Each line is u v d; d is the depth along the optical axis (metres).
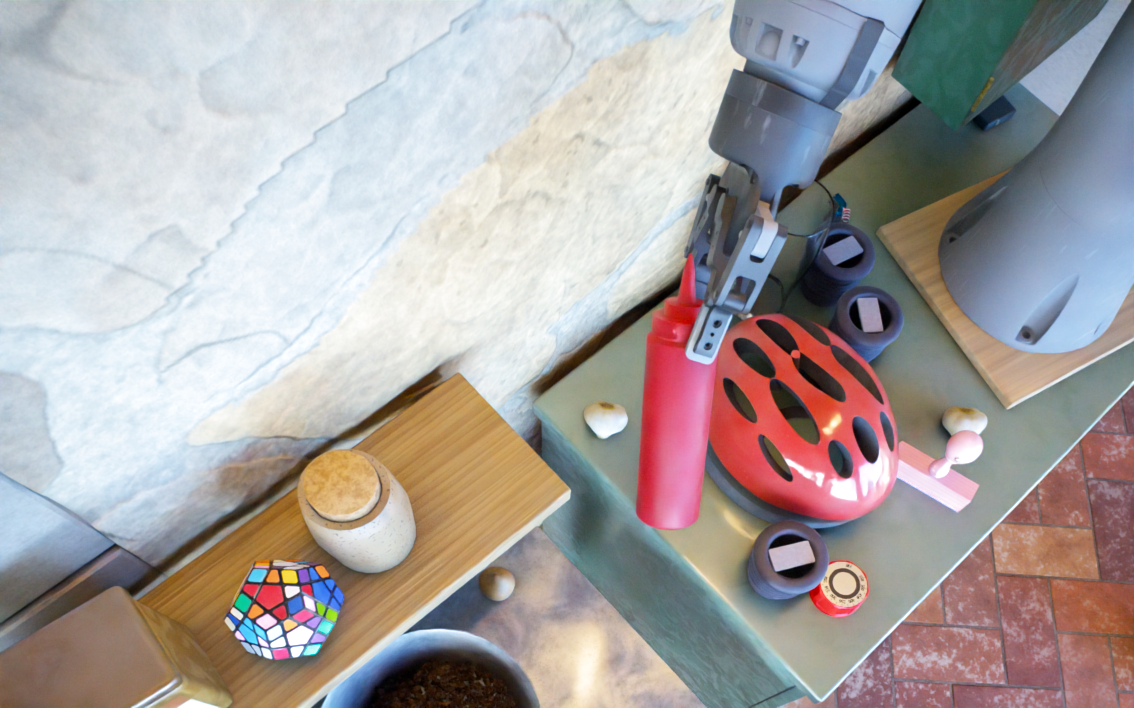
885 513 0.893
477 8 0.461
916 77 0.928
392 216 0.541
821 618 0.849
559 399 0.896
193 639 0.616
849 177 1.028
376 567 0.643
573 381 0.904
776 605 0.849
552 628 0.889
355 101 0.446
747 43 0.456
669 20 0.588
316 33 0.396
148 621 0.542
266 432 0.623
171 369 0.504
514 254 0.679
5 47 0.322
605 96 0.606
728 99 0.484
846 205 0.984
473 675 0.861
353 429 0.707
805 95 0.466
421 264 0.602
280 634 0.580
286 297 0.526
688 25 0.611
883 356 0.953
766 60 0.454
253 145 0.418
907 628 1.869
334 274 0.544
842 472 0.800
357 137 0.469
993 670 1.860
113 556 0.602
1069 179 0.805
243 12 0.364
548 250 0.715
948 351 0.964
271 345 0.553
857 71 0.446
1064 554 1.965
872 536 0.883
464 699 0.852
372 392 0.683
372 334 0.621
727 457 0.836
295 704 0.626
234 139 0.408
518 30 0.496
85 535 0.563
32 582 0.560
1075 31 0.985
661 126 0.697
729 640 0.963
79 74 0.341
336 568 0.660
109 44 0.341
